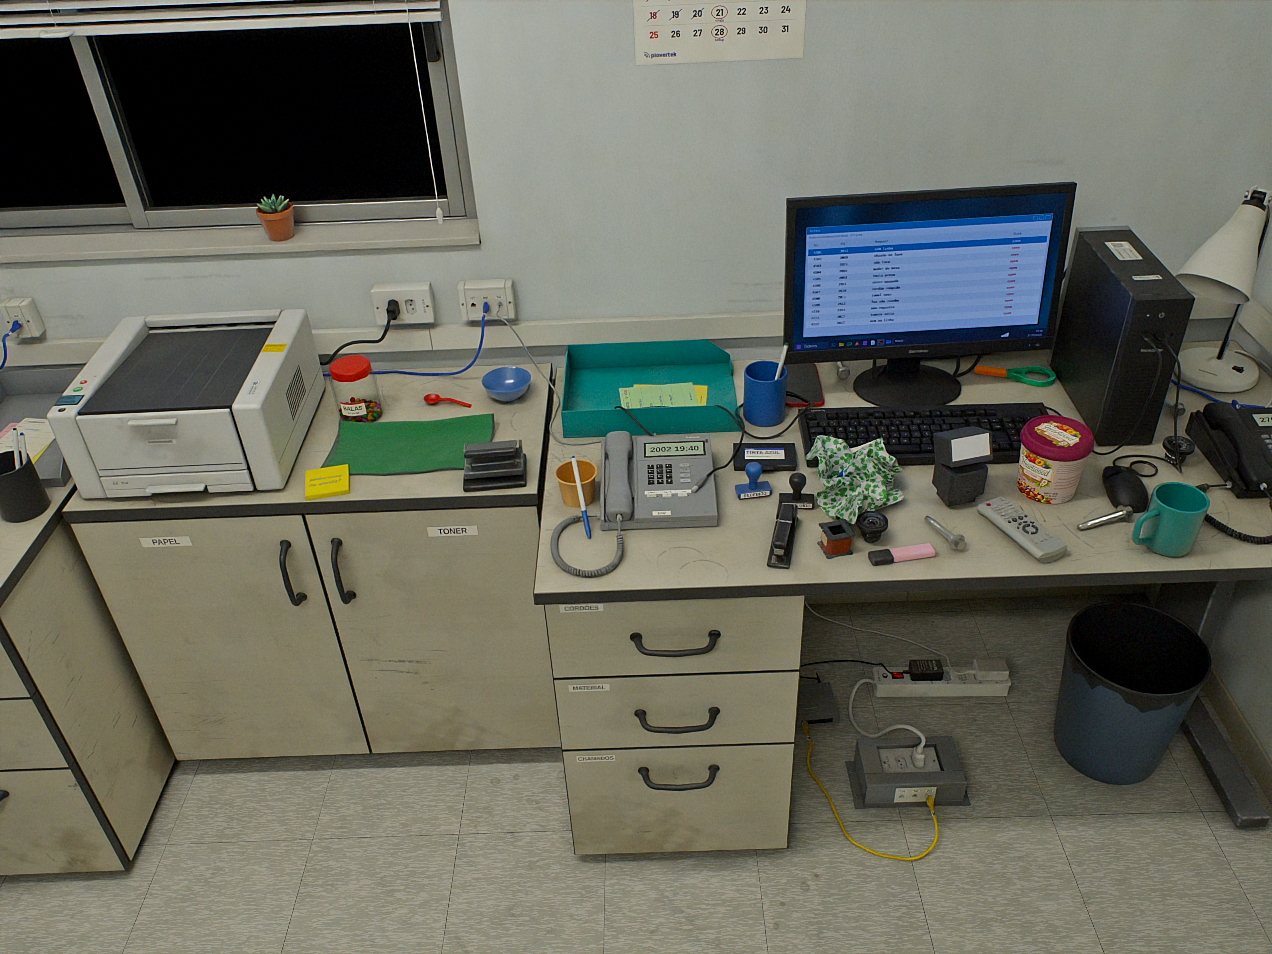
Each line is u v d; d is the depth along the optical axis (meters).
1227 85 1.934
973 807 2.167
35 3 1.873
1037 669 2.463
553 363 2.262
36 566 1.824
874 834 2.124
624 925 1.988
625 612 1.696
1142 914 1.966
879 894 2.018
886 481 1.809
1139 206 2.067
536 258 2.120
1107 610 2.212
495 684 2.140
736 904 2.013
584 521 1.748
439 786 2.263
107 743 2.035
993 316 1.966
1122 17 1.863
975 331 1.979
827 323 1.960
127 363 1.950
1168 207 2.069
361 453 1.970
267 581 1.972
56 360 2.225
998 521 1.711
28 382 2.179
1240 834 2.094
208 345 2.005
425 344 2.210
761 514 1.781
